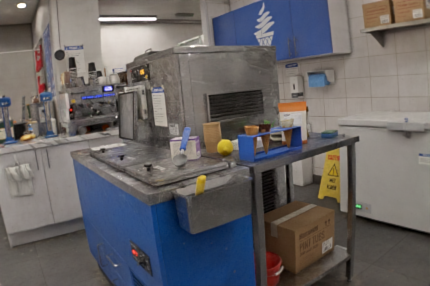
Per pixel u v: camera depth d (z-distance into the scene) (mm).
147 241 1181
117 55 5803
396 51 2806
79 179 2111
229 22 4232
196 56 1829
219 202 1094
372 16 2670
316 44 3173
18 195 2713
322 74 3431
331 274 1962
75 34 3469
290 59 3655
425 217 2159
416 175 2194
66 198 2973
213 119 1896
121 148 1914
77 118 3209
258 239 1387
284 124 1535
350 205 1780
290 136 1551
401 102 2852
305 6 3194
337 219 2780
